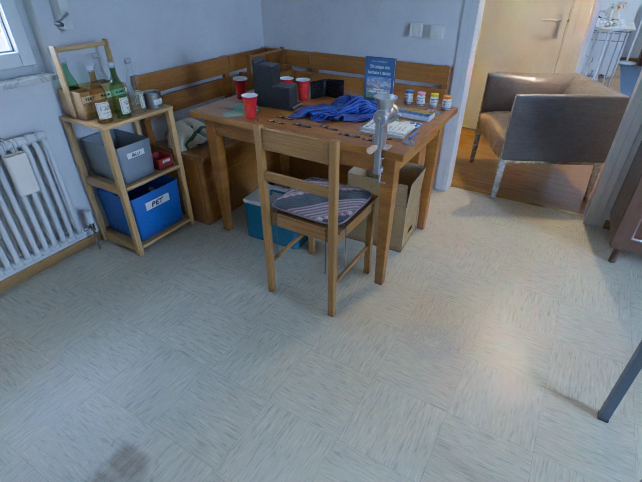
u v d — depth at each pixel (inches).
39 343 72.04
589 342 72.54
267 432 58.40
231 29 116.12
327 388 64.51
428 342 72.45
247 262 91.86
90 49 84.99
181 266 90.58
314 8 115.56
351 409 61.46
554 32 136.35
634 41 273.10
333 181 62.30
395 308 79.63
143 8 92.28
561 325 75.96
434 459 55.26
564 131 105.22
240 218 107.85
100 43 81.54
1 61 74.30
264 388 64.48
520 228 104.06
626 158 94.54
